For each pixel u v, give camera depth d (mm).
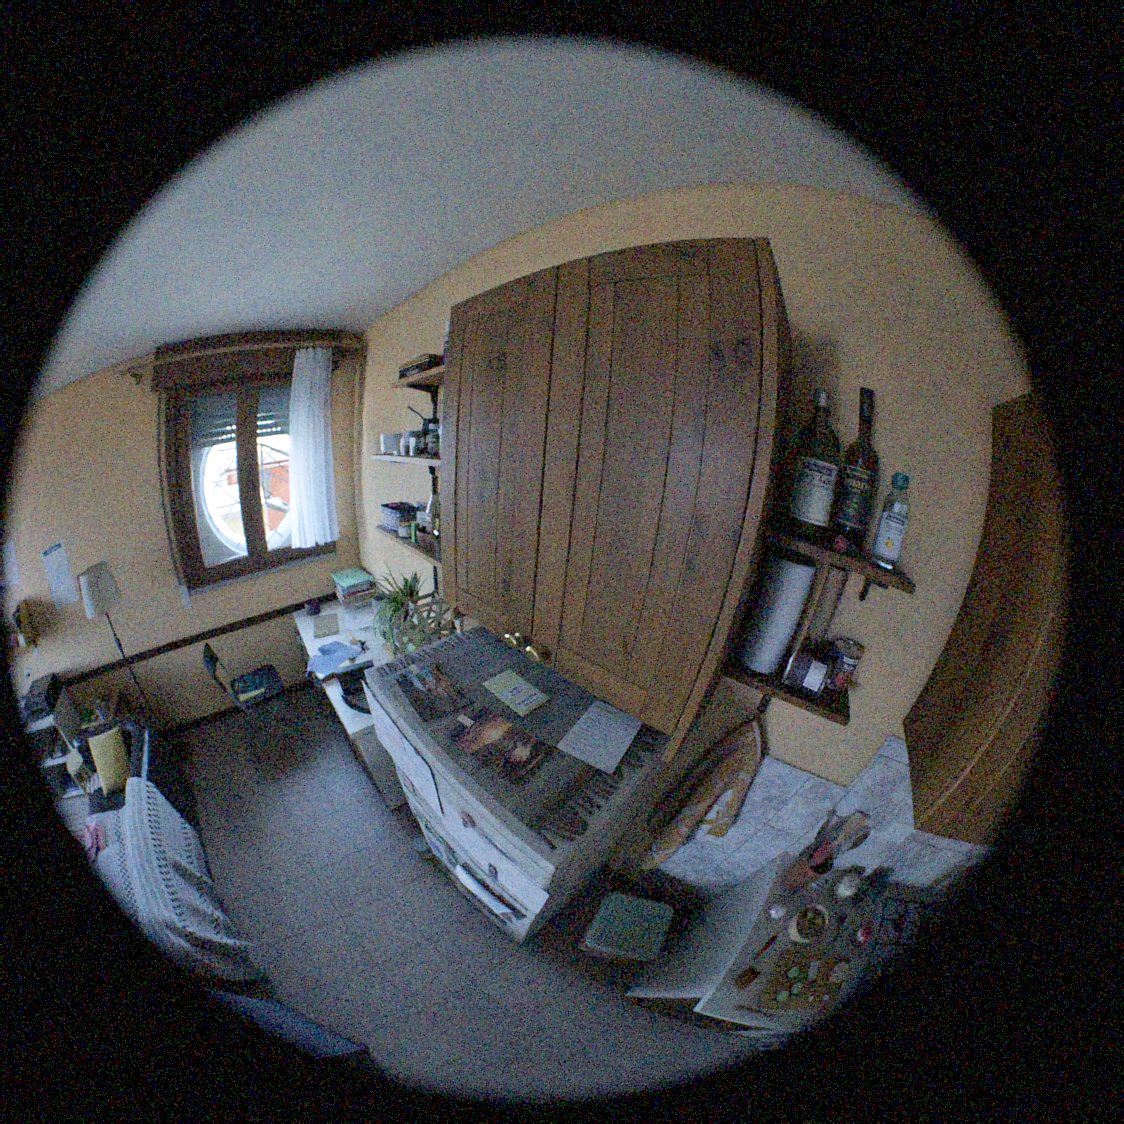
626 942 651
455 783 441
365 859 1158
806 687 452
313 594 2204
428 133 241
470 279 981
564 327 420
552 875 332
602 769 471
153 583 1176
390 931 801
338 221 526
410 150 292
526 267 807
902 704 388
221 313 798
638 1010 439
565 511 509
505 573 644
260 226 371
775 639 513
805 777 570
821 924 283
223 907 467
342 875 1020
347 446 2081
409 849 1288
